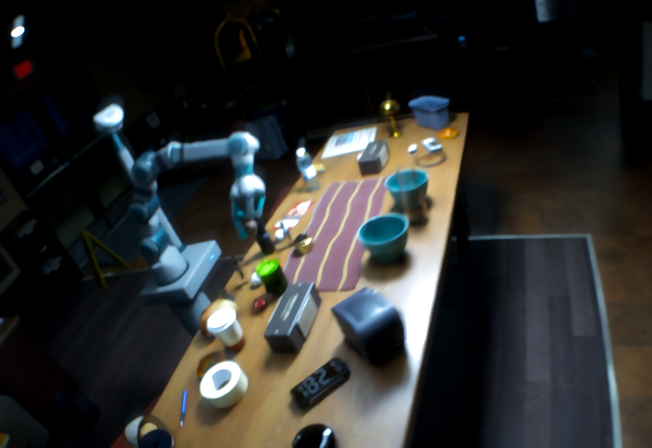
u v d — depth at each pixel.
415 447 1.996
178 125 5.973
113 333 3.349
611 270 2.415
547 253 2.650
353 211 1.715
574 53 4.787
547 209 2.965
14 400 2.230
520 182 3.290
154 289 1.772
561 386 2.002
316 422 1.075
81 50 4.067
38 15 2.663
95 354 3.222
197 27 5.845
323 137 4.853
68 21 3.697
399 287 1.335
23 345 2.336
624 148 3.351
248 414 1.146
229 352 1.335
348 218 1.687
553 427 1.874
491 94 4.259
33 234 3.918
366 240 1.447
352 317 1.086
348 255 1.512
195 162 5.948
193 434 1.145
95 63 4.323
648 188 2.879
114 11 4.375
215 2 5.474
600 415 1.842
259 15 5.595
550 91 4.629
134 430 1.058
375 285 1.369
